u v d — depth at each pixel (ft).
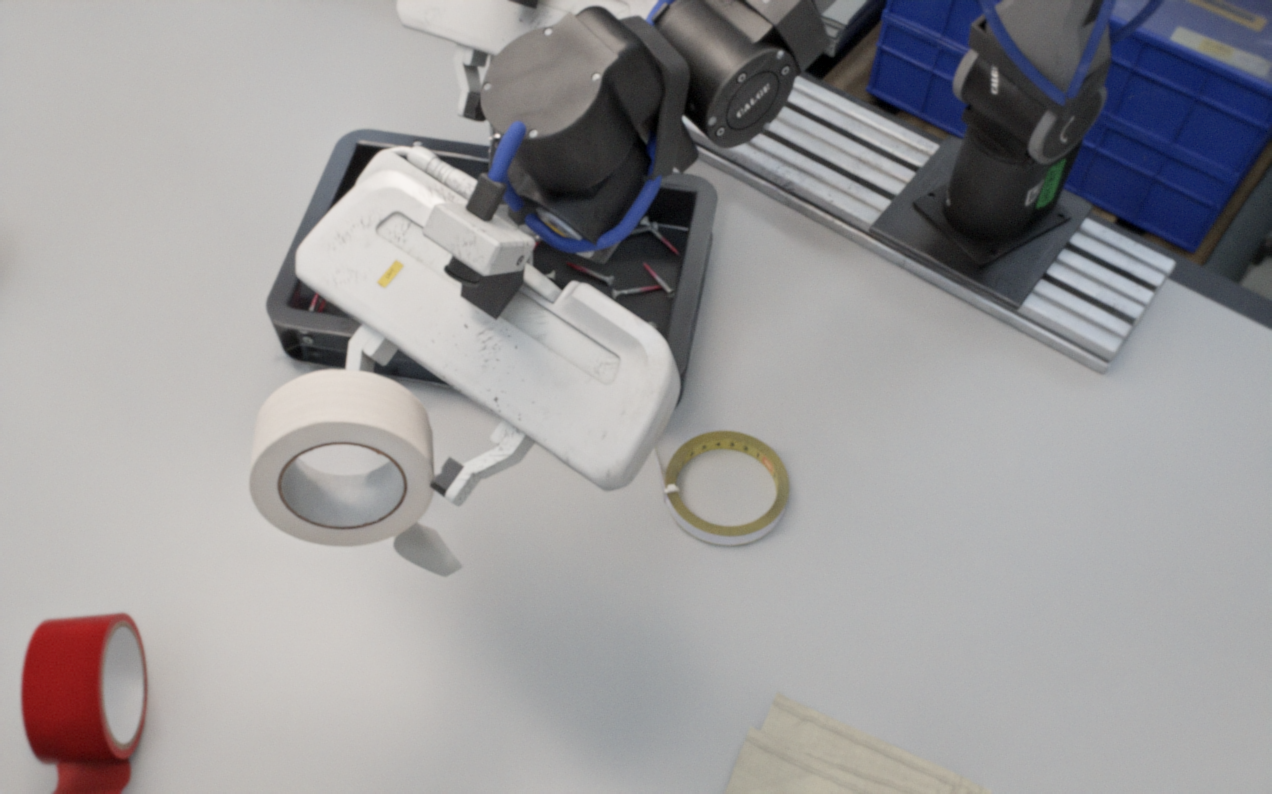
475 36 2.693
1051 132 2.698
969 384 2.994
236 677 2.563
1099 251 3.103
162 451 2.867
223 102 3.517
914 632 2.633
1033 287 3.013
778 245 3.237
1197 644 2.624
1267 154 6.843
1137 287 3.039
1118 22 5.792
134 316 3.086
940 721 2.524
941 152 3.265
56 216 3.269
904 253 3.172
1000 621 2.649
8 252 3.199
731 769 2.465
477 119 2.777
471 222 1.730
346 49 3.647
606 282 3.097
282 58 3.622
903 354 3.043
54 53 3.625
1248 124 5.754
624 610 2.655
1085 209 3.156
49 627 2.350
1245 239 7.106
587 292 1.899
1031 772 2.468
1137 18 2.522
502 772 2.458
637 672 2.577
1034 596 2.682
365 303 1.981
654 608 2.658
